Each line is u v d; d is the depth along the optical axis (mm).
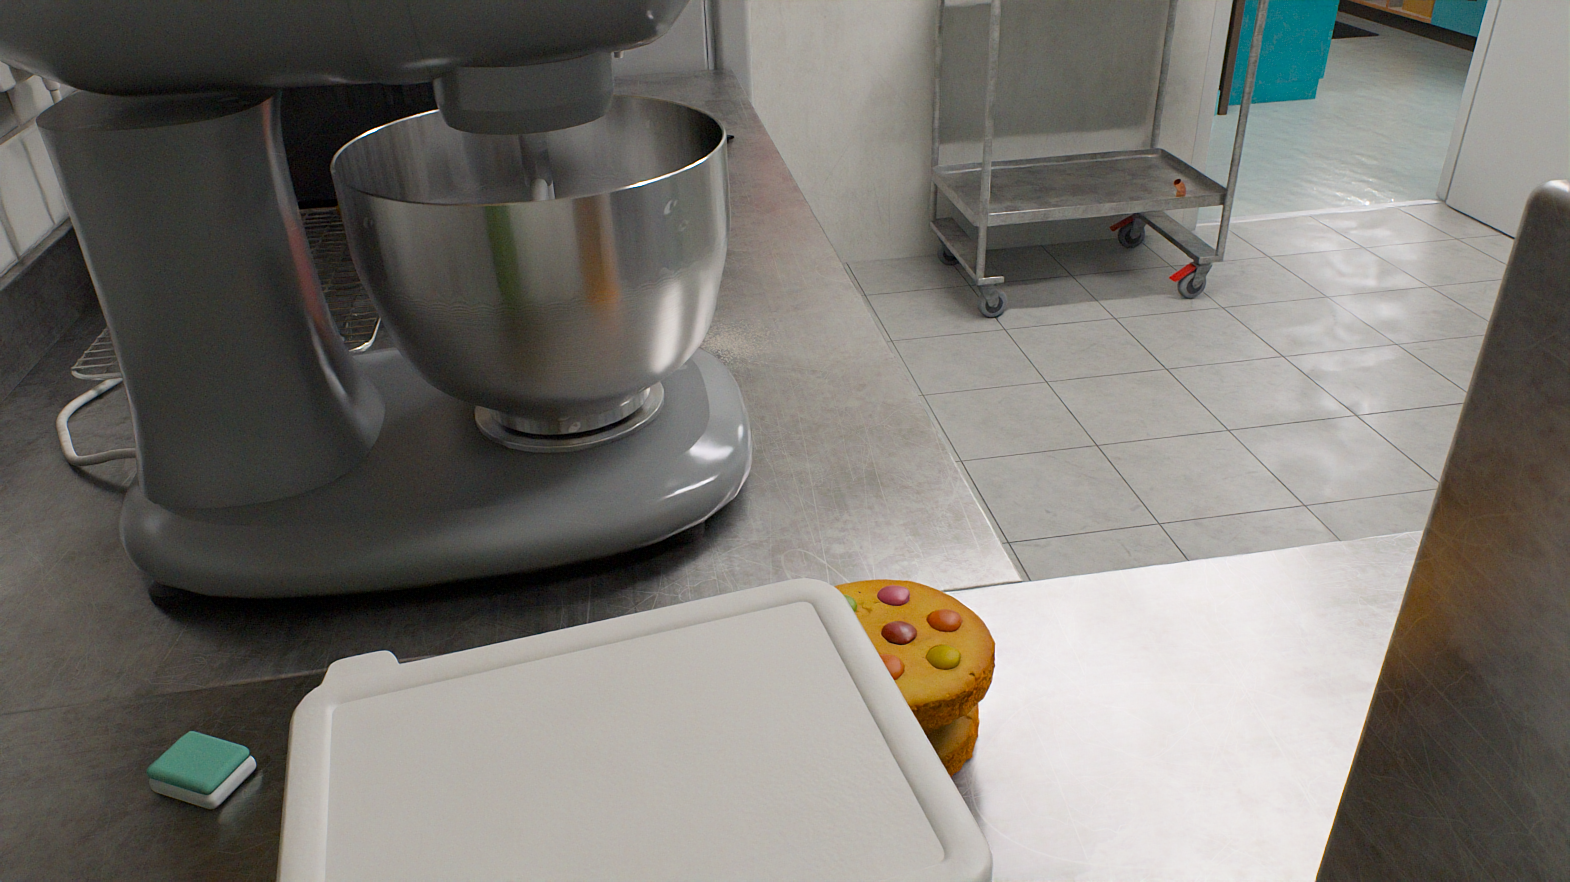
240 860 436
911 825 299
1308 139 4299
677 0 536
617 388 580
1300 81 4743
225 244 544
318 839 299
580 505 580
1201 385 2650
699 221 560
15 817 458
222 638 550
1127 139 3325
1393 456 2360
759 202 1080
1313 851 424
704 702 340
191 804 461
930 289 3183
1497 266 3200
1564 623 255
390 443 635
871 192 3277
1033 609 550
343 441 612
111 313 555
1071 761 466
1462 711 291
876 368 775
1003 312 3035
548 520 572
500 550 564
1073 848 429
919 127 3204
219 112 523
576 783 315
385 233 527
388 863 293
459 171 673
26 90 869
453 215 507
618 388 581
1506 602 272
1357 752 338
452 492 589
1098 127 3291
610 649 362
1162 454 2394
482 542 564
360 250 551
